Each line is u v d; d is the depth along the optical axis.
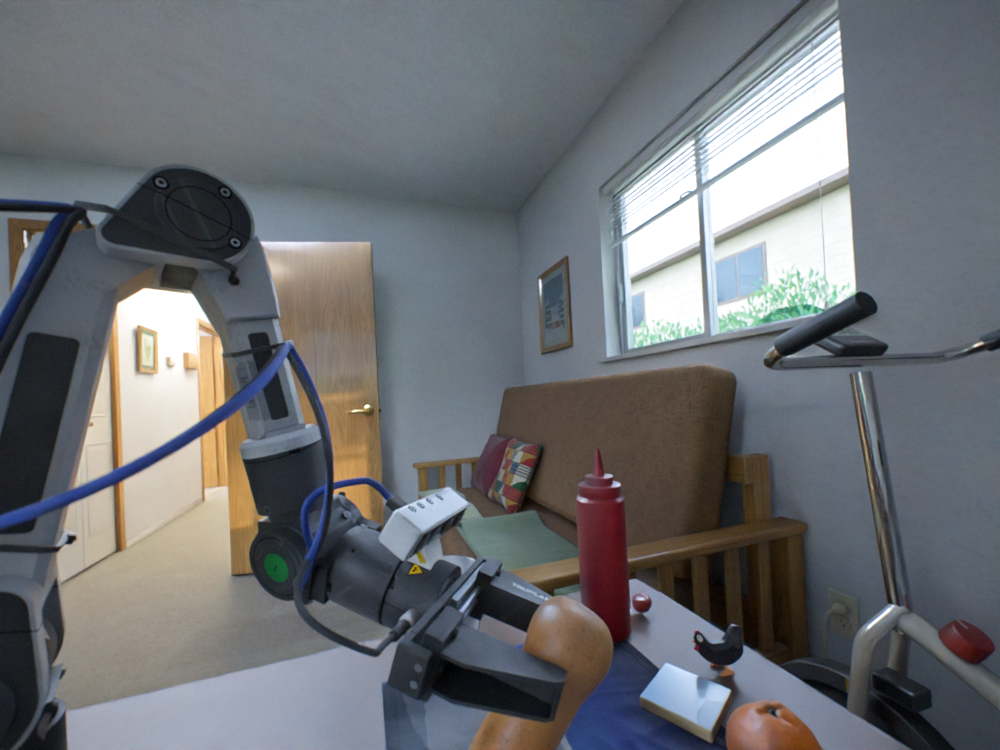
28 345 0.217
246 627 1.820
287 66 1.695
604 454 1.501
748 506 1.185
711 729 0.309
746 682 0.370
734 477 1.191
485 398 2.991
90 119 1.939
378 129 2.109
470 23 1.542
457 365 2.927
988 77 0.791
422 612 0.275
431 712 0.351
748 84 1.376
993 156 0.789
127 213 0.233
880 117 0.954
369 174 2.515
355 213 2.723
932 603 0.902
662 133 1.652
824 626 1.041
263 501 0.301
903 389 0.935
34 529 0.216
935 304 0.877
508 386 3.054
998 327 0.792
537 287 2.770
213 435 5.284
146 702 0.382
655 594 0.539
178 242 0.246
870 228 0.982
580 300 2.276
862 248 0.999
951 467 0.864
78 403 0.230
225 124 2.017
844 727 0.316
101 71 1.674
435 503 0.308
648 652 0.419
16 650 0.198
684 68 1.503
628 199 1.894
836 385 1.067
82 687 1.467
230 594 2.159
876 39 0.955
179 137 2.095
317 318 2.477
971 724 0.851
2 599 0.196
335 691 0.384
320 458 0.322
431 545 0.303
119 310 3.068
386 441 2.747
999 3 0.773
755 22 1.235
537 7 1.492
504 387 3.043
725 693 0.344
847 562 1.060
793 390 1.173
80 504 2.582
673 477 1.161
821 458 1.109
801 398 1.153
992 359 0.801
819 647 1.135
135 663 1.594
